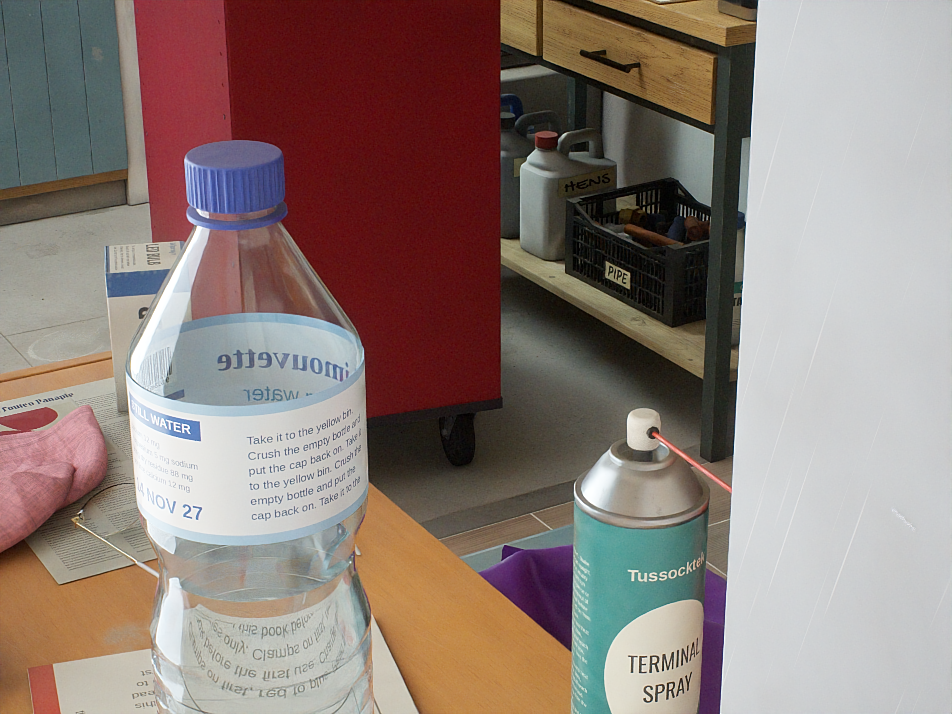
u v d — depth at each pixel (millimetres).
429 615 1178
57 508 1298
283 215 802
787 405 509
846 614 505
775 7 479
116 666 1119
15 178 4665
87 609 1187
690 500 912
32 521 1257
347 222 3133
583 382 3828
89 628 1166
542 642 1148
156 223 3904
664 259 3605
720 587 1692
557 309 4196
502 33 3801
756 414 522
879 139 455
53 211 4789
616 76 3478
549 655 1135
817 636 518
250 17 2950
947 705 476
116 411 1458
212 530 811
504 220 4089
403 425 3644
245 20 2949
